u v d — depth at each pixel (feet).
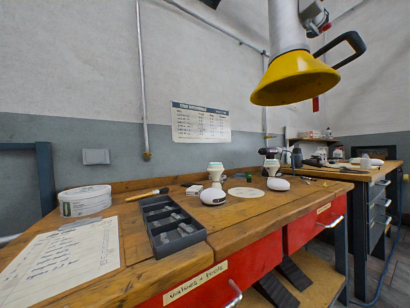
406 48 4.267
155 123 2.333
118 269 0.654
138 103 2.198
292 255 2.684
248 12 3.525
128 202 1.599
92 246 0.823
